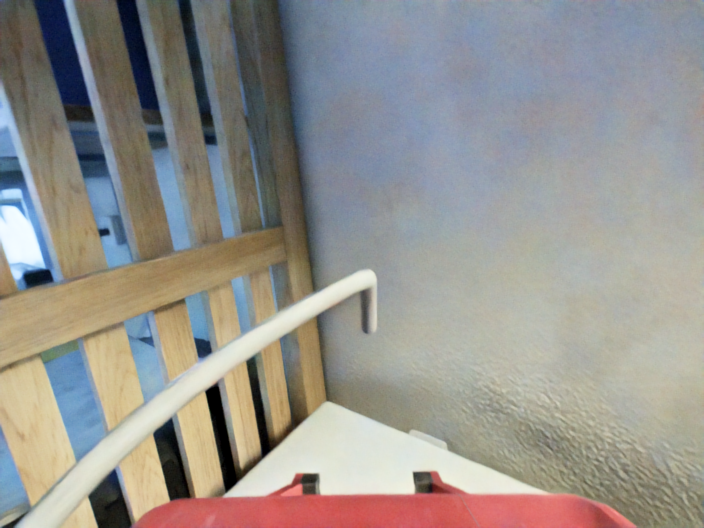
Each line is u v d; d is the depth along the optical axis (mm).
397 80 509
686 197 367
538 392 508
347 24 530
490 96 447
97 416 705
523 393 520
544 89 414
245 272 573
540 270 465
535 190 442
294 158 640
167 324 506
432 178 515
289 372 731
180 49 493
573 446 498
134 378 477
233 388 606
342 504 157
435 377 598
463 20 441
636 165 385
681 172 367
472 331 540
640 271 405
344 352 714
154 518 155
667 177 374
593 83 385
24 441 392
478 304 521
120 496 515
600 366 452
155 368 851
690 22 334
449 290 541
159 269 464
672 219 378
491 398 550
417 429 652
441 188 514
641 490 463
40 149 384
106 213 1215
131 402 477
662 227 386
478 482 450
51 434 411
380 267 605
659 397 425
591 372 459
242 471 638
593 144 401
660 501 453
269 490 471
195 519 153
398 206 554
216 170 810
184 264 490
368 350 672
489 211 481
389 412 688
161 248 491
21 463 392
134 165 457
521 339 503
